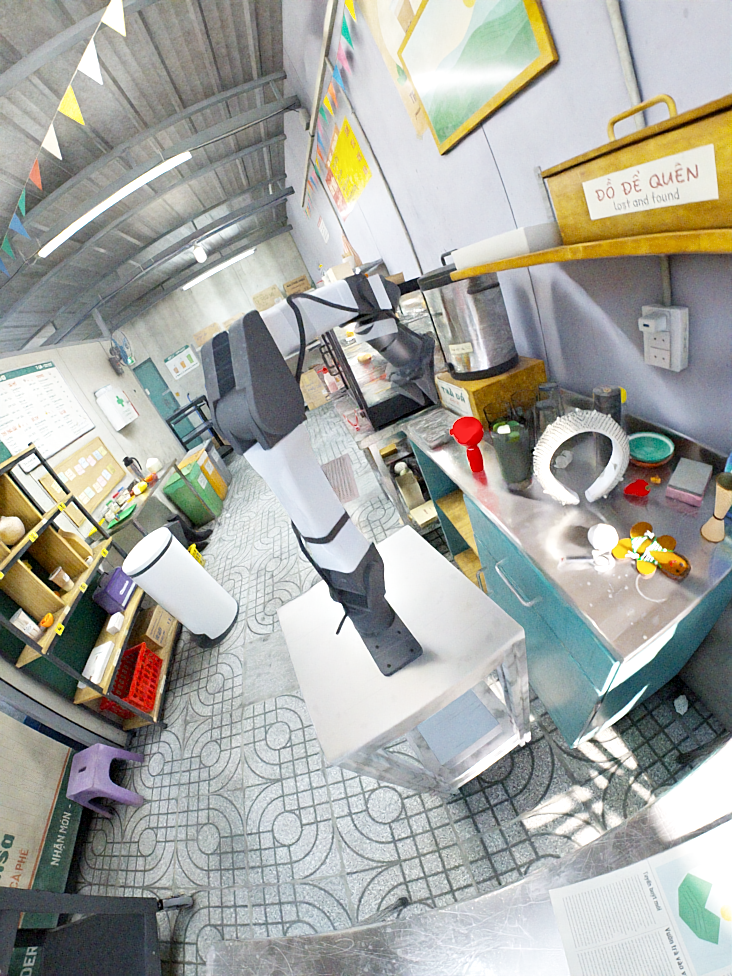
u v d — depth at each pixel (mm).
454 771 765
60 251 1567
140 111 877
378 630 487
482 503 687
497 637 417
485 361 848
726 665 551
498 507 658
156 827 901
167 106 939
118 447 2502
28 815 682
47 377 1790
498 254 466
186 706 1443
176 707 1455
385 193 1127
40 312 2099
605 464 607
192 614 1658
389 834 757
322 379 2401
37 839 647
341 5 452
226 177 1983
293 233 3823
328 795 921
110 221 1662
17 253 1098
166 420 3737
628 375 611
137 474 2338
